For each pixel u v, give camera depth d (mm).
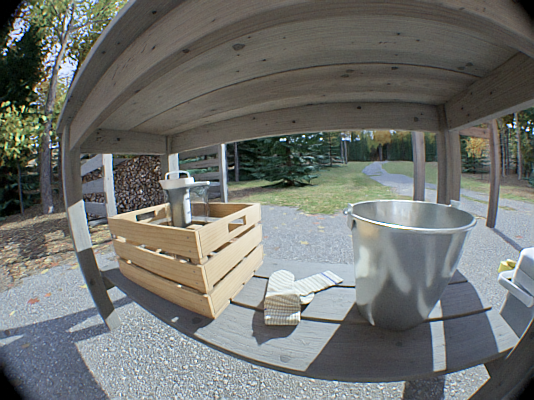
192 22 117
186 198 493
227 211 605
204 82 348
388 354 194
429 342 181
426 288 195
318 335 276
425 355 159
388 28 159
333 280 454
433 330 201
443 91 290
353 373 178
